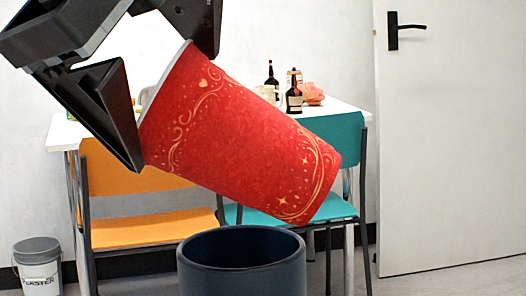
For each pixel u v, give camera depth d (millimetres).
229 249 470
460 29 2682
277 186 383
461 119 2762
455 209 2841
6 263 2847
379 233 2794
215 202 3013
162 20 2803
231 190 389
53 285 2703
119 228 2289
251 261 473
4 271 2845
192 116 371
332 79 3026
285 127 388
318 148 393
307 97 2580
